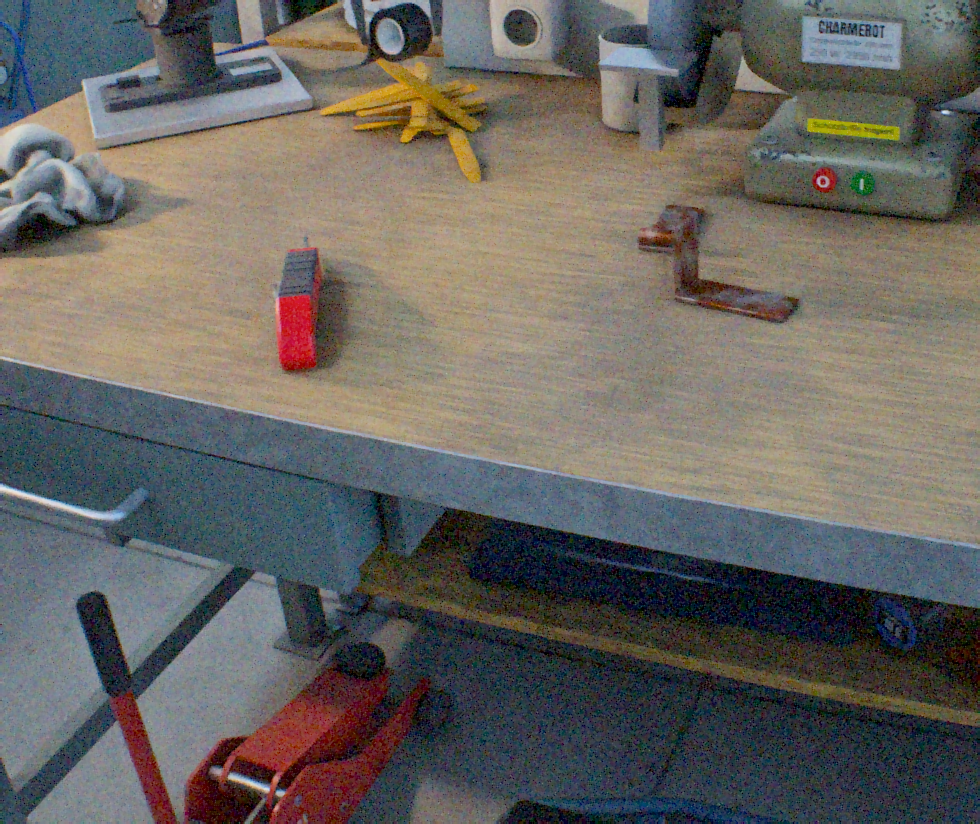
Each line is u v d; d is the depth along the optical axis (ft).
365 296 2.966
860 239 3.197
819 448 2.372
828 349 2.705
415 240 3.244
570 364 2.670
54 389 2.709
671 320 2.835
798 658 3.933
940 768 5.321
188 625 5.132
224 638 6.118
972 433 2.403
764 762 5.392
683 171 3.630
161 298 2.973
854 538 2.176
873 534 2.160
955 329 2.770
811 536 2.203
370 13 5.011
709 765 5.384
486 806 5.186
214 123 4.064
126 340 2.788
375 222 3.352
